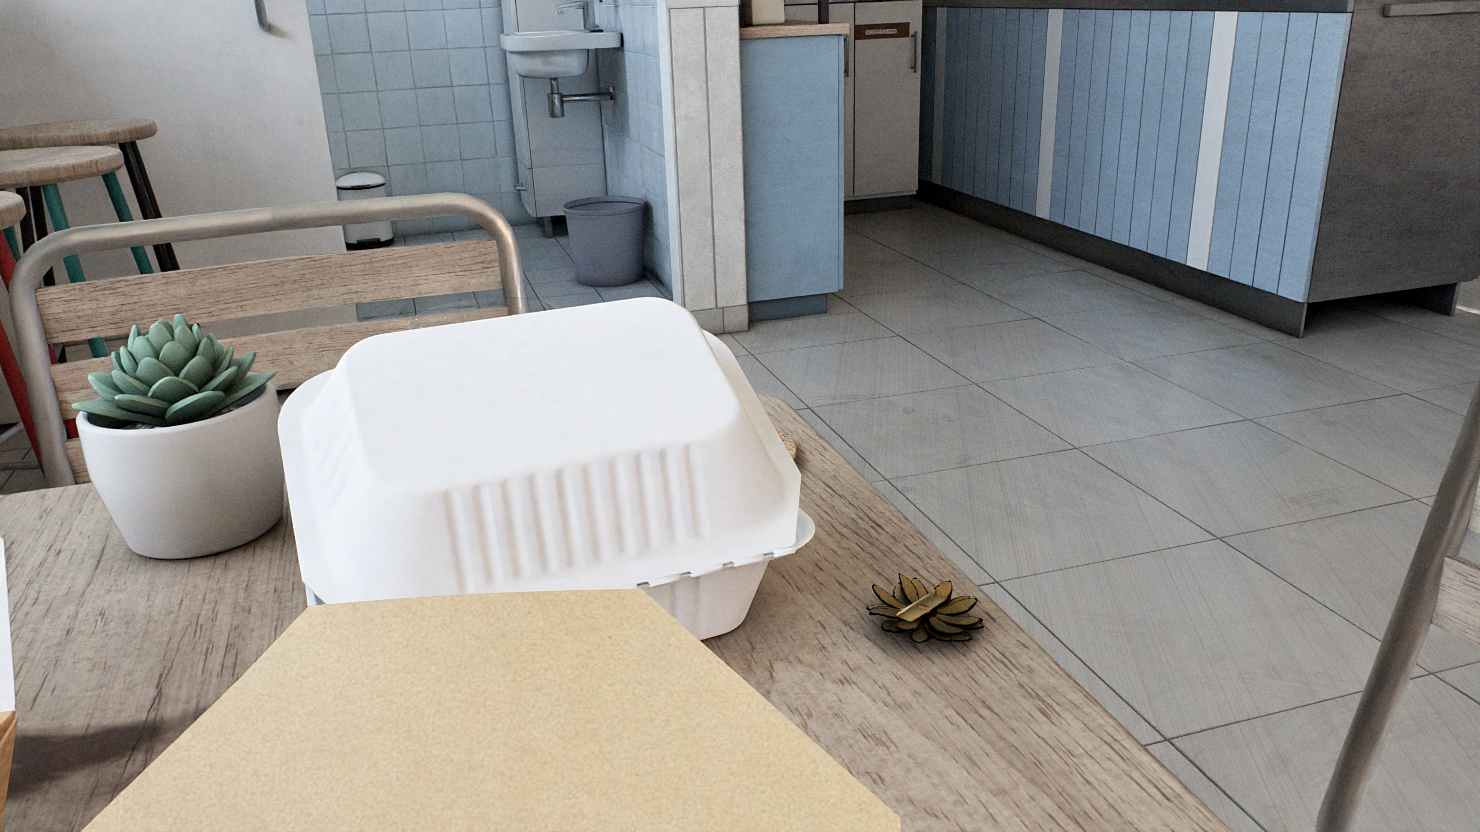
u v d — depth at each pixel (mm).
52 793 353
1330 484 2218
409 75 4629
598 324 423
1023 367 2943
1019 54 4225
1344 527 2047
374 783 221
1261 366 2884
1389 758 1451
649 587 385
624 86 4051
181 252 2760
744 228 3229
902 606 430
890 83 4741
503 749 224
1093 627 1764
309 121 2746
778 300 3428
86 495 569
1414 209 3056
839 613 437
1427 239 3106
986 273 3883
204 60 2635
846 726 371
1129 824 324
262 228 998
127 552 508
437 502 356
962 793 339
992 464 2367
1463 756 1449
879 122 4786
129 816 219
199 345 493
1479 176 3085
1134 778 342
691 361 415
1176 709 1562
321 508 380
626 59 3956
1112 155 3765
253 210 995
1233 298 3313
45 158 1810
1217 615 1785
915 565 471
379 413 375
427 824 219
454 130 4754
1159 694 1595
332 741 224
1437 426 2475
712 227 3200
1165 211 3544
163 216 2721
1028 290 3656
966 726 369
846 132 4757
